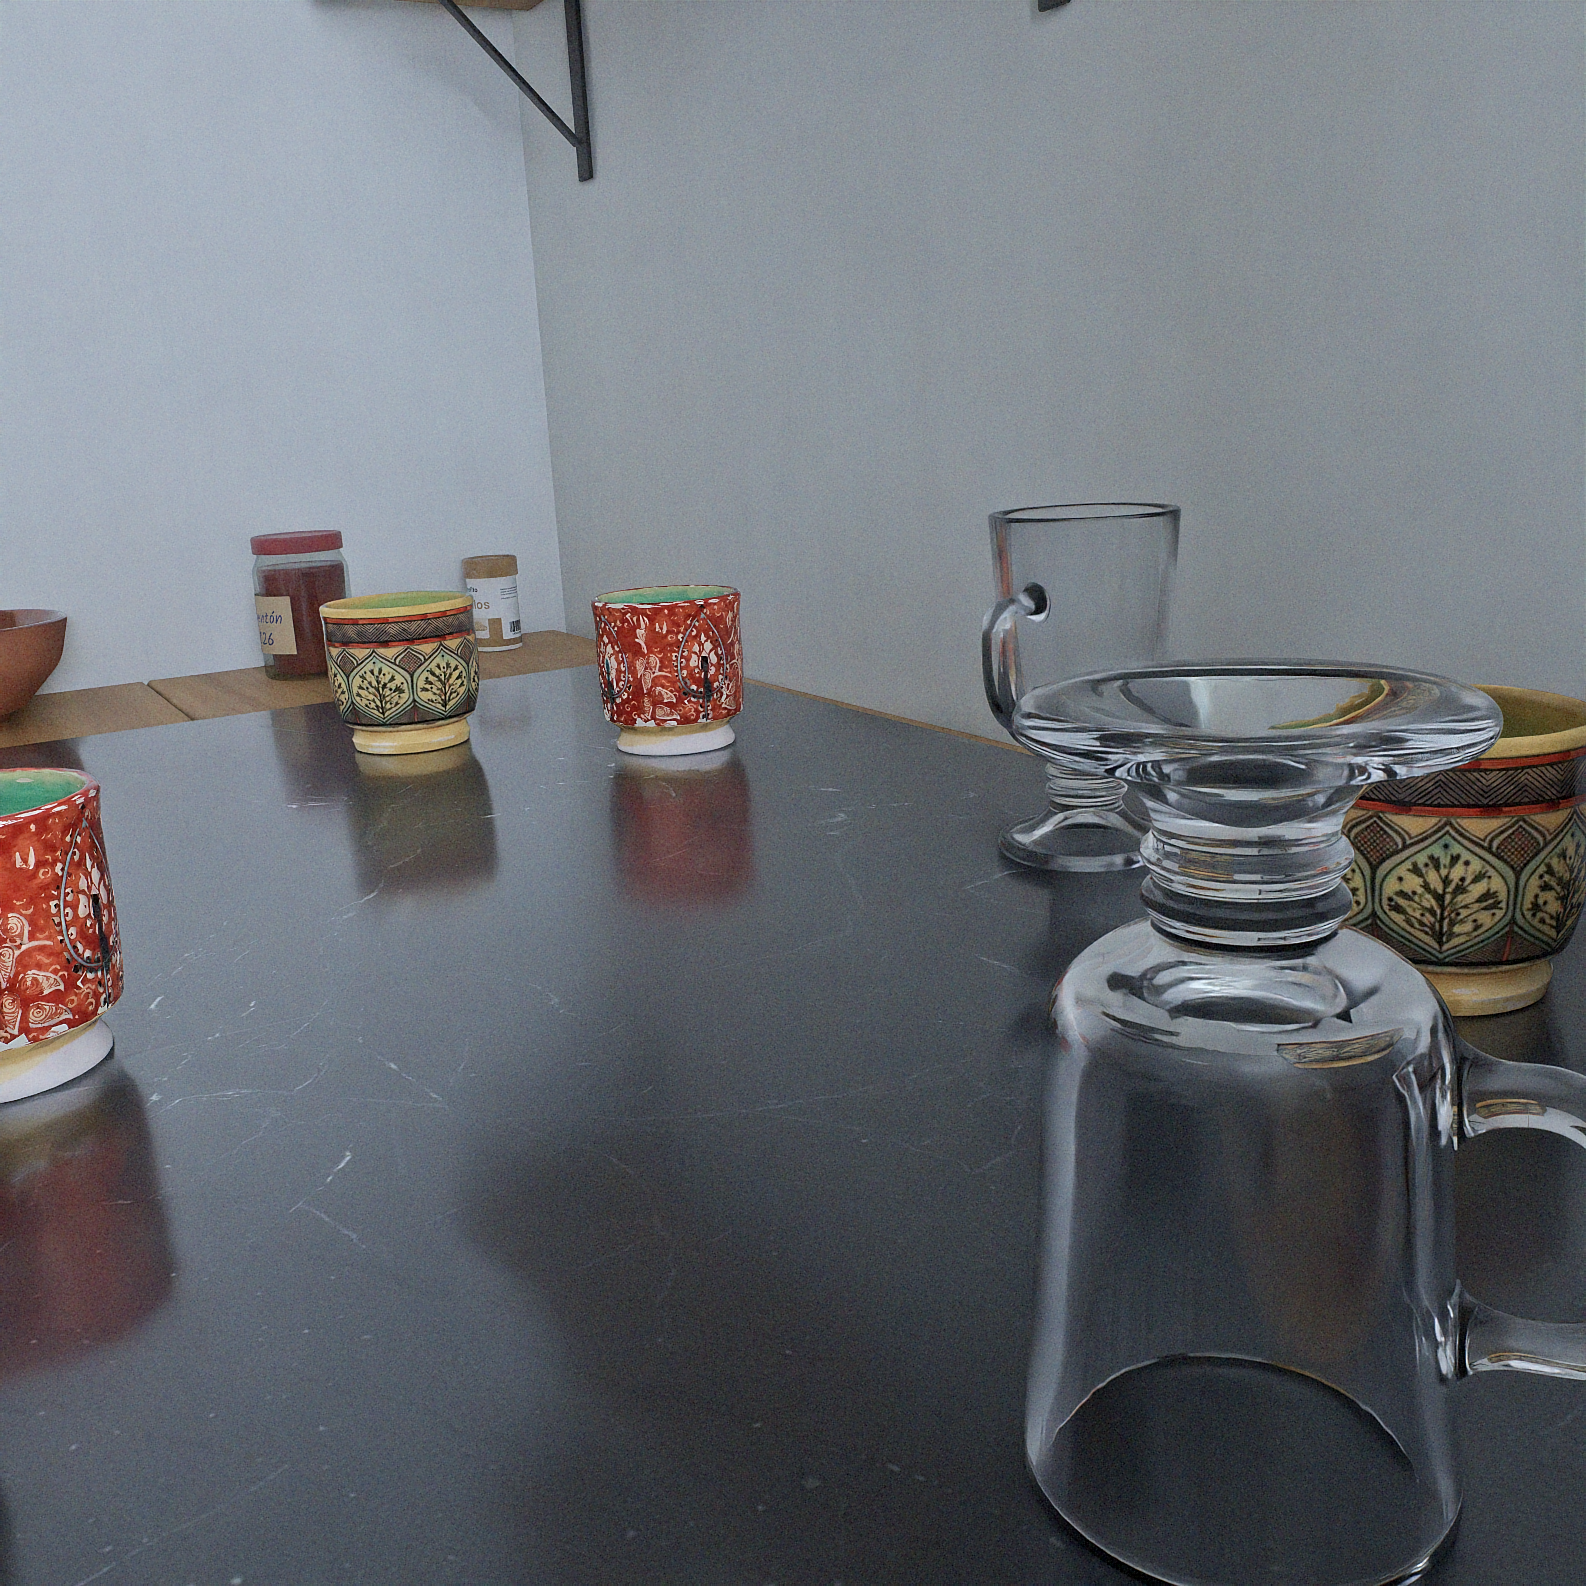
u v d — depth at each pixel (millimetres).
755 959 551
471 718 1023
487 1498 284
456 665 921
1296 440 694
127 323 1237
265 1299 353
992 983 517
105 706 1164
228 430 1289
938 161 878
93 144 1203
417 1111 445
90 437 1238
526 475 1425
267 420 1303
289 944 595
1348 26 636
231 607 1316
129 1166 421
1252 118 686
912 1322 331
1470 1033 458
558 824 747
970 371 885
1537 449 596
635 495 1292
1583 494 583
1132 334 770
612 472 1323
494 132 1355
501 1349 329
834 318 994
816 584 1068
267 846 737
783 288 1041
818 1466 288
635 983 535
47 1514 286
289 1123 442
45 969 461
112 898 492
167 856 729
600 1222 379
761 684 1104
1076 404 814
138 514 1266
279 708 1115
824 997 513
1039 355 832
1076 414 815
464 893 647
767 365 1075
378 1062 481
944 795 761
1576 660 597
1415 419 640
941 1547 266
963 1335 325
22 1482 296
